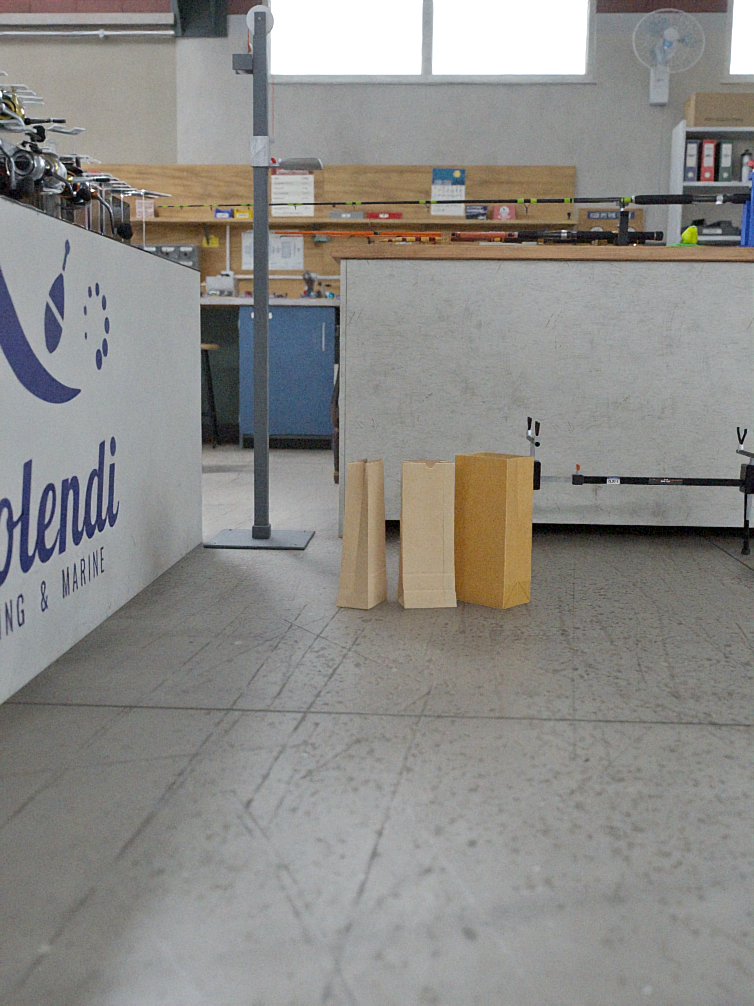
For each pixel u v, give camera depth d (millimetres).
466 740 1573
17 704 1708
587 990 953
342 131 6747
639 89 6616
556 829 1279
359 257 3178
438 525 2392
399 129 6727
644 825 1293
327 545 3179
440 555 2399
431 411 3246
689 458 3223
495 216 6599
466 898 1113
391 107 6711
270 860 1191
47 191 2185
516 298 3185
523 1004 931
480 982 963
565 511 3266
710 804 1356
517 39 6680
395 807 1335
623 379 3201
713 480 2852
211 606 2390
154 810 1318
